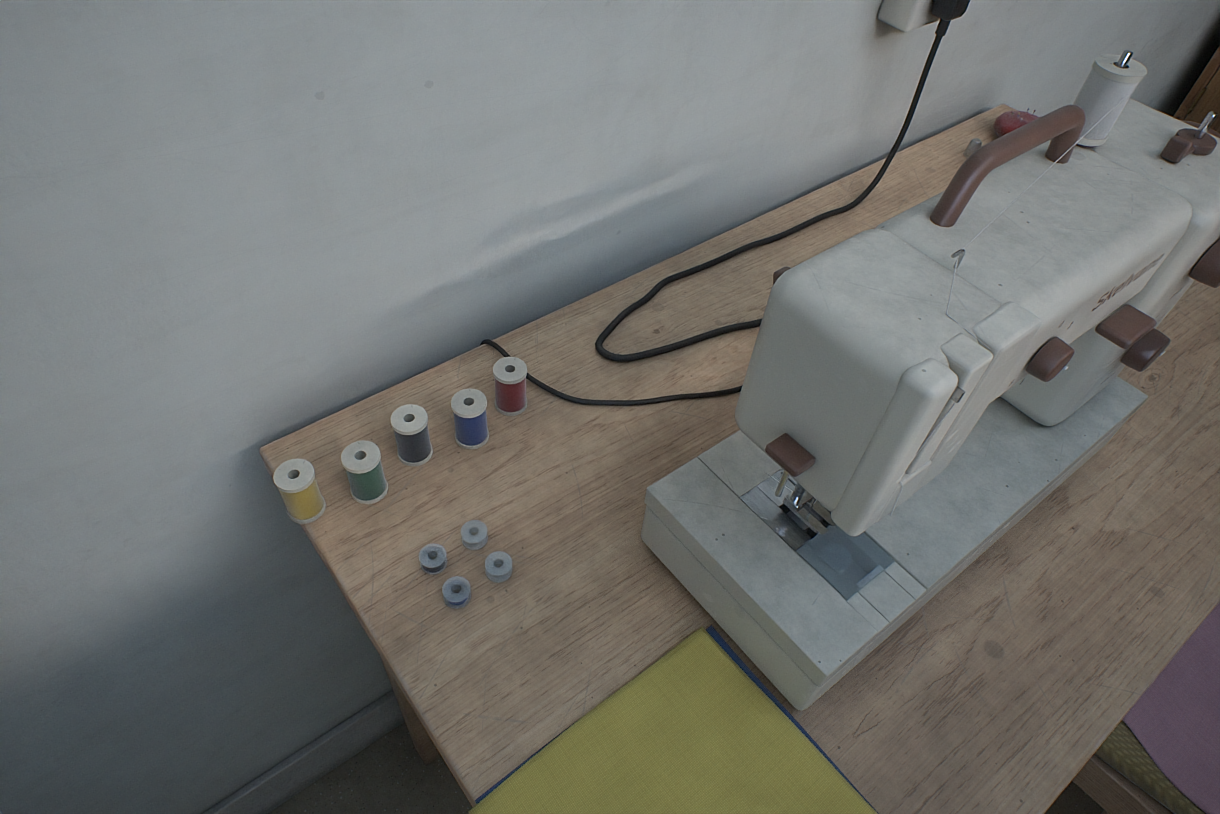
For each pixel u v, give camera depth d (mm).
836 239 900
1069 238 437
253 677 917
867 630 500
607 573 601
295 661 952
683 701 536
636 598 588
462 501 637
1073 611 600
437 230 661
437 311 722
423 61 555
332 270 620
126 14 428
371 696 1139
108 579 680
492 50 584
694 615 581
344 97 536
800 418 433
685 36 697
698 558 547
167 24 443
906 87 987
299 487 583
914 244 428
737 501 561
